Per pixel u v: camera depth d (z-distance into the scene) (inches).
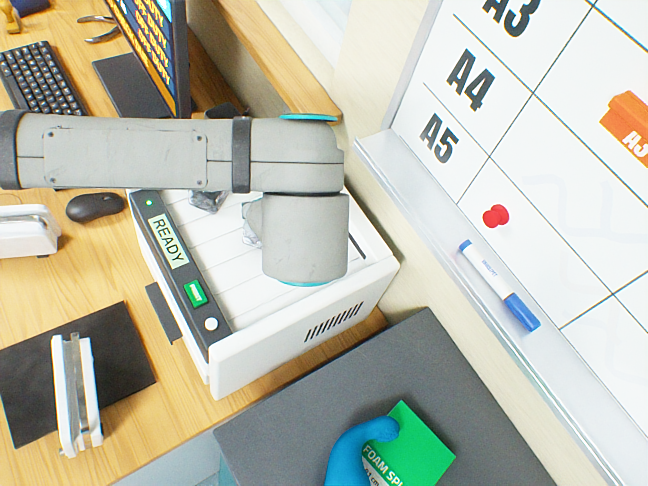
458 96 24.94
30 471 31.68
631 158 18.72
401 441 29.34
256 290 32.62
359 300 34.75
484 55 22.70
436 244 26.28
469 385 32.75
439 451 29.41
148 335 37.41
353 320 38.67
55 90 47.11
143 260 40.49
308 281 17.19
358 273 32.79
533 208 23.50
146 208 33.53
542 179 22.47
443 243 26.71
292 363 38.14
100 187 16.70
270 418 29.59
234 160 16.71
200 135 16.65
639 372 21.82
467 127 25.19
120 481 35.21
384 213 35.95
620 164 19.17
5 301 36.94
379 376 32.05
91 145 16.33
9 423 32.54
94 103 48.14
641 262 19.89
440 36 24.52
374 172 28.81
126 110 47.65
